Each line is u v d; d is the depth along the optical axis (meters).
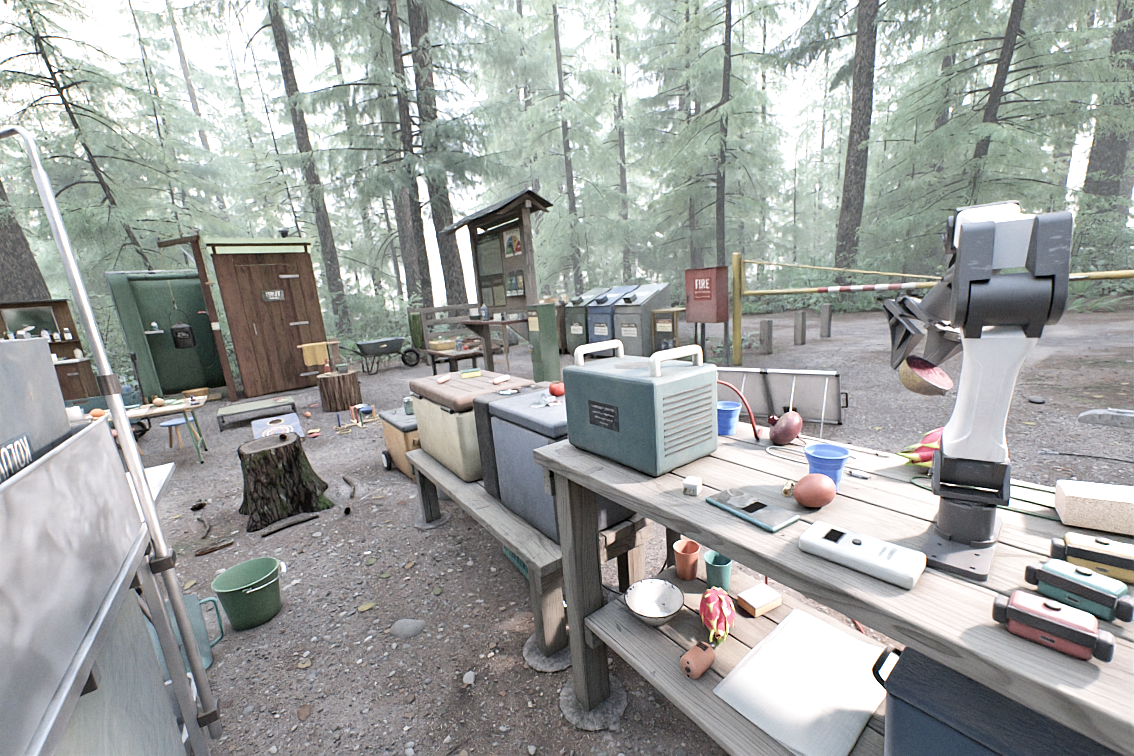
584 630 1.259
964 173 15.267
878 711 0.917
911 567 0.591
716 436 1.072
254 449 2.713
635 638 1.158
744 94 12.273
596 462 1.109
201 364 7.475
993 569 0.613
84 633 0.626
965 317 0.546
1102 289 11.721
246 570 1.921
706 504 0.856
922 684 0.744
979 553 0.631
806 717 0.906
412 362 8.884
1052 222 0.502
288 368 7.153
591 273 24.410
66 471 0.683
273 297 6.905
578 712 1.320
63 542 0.627
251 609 1.780
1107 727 0.419
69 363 5.707
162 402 3.906
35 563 0.553
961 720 0.684
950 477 0.662
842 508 0.799
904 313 0.796
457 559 2.175
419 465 2.330
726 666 1.050
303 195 11.765
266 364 6.973
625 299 7.110
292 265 7.007
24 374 0.707
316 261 16.487
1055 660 0.473
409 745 1.271
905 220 11.447
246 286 6.703
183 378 7.369
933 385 0.753
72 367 5.726
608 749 1.218
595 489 1.026
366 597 1.942
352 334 15.711
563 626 1.550
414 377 7.607
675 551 1.363
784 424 1.081
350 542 2.414
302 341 7.219
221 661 1.647
